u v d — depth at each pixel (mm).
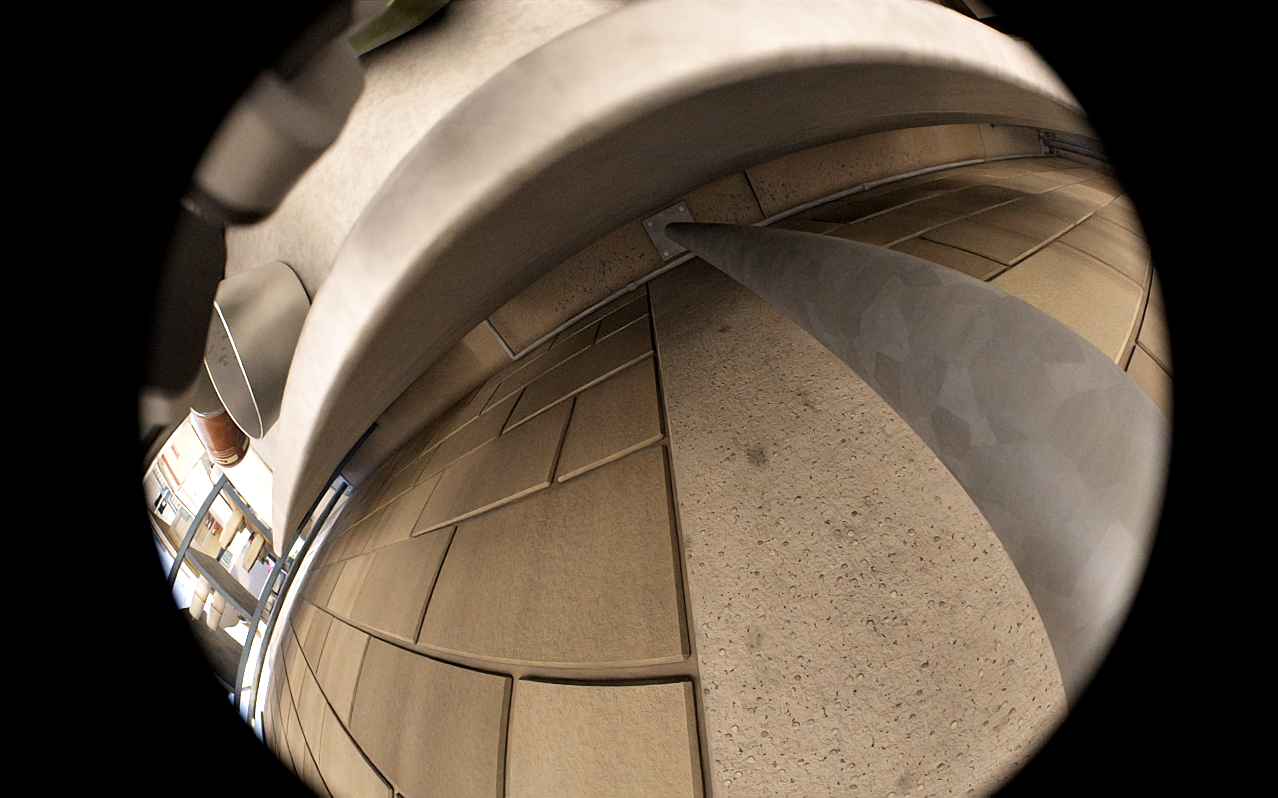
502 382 885
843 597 114
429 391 1134
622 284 957
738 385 290
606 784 73
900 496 133
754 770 63
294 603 666
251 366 53
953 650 59
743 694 99
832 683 84
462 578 265
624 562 201
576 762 88
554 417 457
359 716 111
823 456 184
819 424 205
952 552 93
